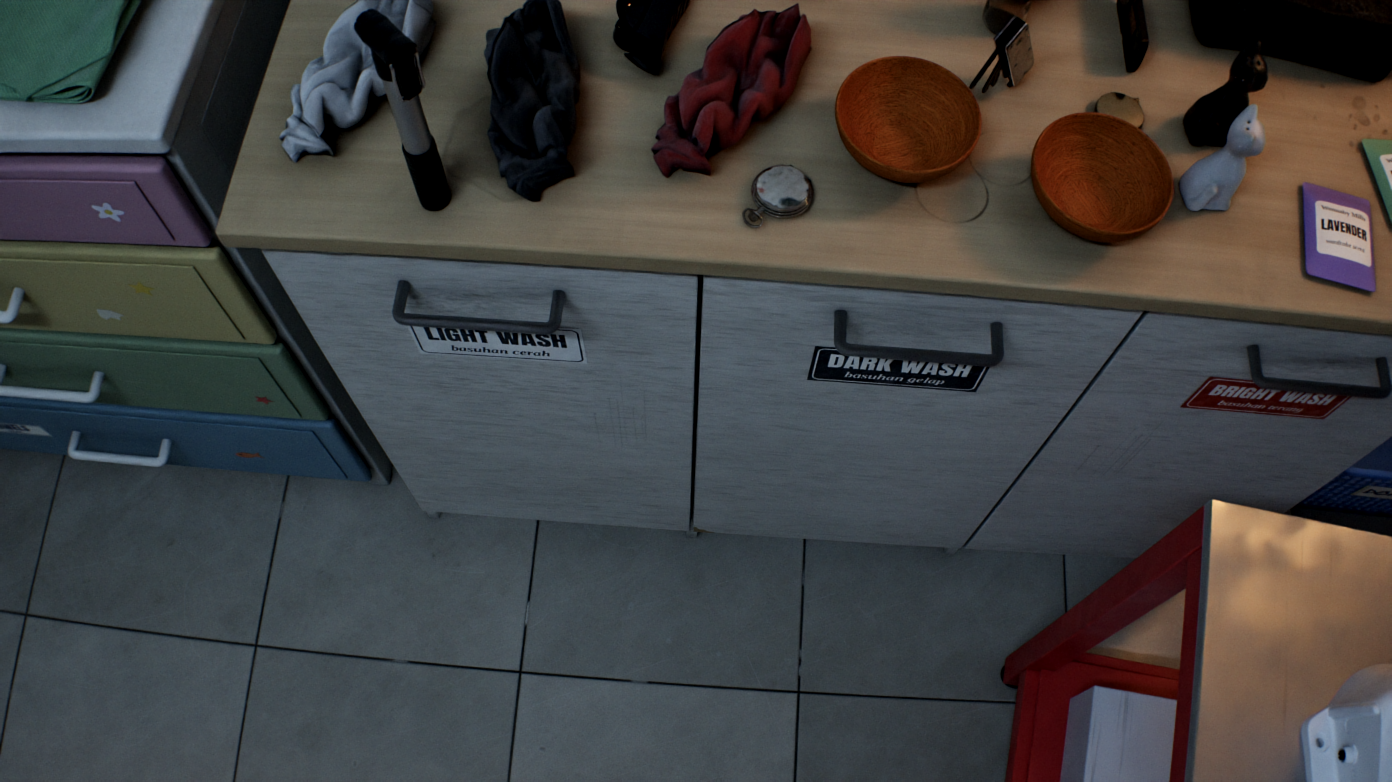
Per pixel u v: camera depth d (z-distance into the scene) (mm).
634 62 972
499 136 919
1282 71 1024
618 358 1120
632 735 1591
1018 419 1198
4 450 1712
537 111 916
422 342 1111
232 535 1678
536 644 1637
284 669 1603
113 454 1519
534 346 1105
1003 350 998
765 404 1201
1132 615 1213
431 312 1052
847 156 955
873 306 995
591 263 922
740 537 1715
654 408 1228
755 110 920
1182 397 1123
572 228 916
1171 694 1493
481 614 1651
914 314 1003
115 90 911
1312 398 1104
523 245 908
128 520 1678
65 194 957
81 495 1690
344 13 925
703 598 1675
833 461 1340
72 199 964
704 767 1578
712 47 930
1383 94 1023
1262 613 947
